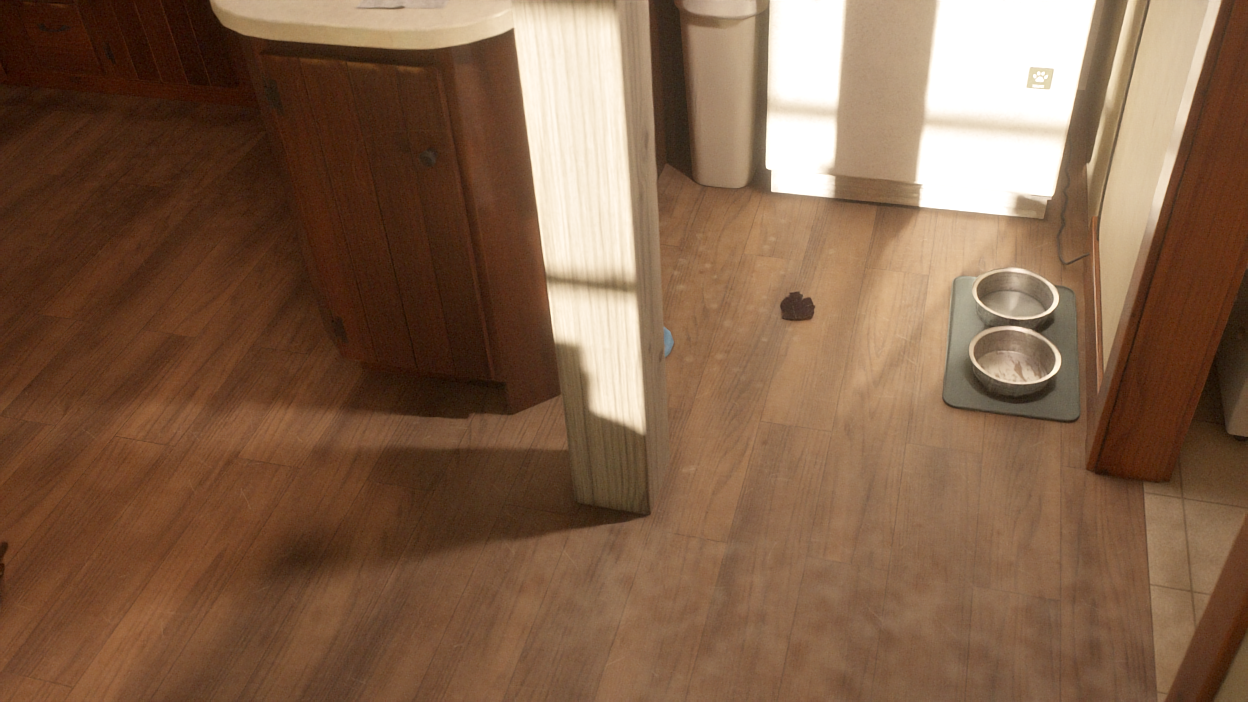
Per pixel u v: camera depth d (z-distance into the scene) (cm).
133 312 291.9
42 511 242.8
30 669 213.4
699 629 211.4
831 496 233.2
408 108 207.0
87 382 272.8
